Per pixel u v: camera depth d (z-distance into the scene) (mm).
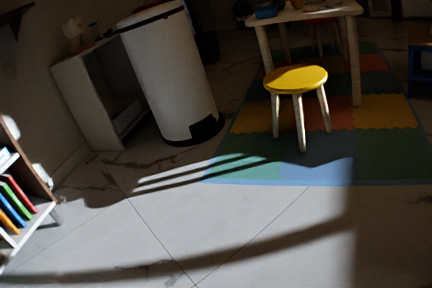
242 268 746
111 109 1797
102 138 1590
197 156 1302
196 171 1208
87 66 1656
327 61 1795
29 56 1277
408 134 942
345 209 792
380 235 664
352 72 1131
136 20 1088
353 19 978
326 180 917
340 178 900
